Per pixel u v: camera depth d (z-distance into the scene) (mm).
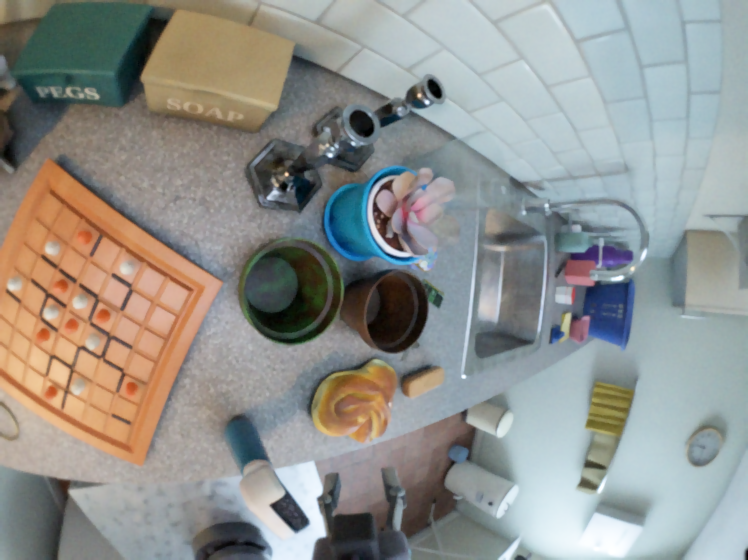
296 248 302
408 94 264
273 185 324
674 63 161
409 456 1875
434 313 538
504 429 1980
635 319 1461
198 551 366
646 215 719
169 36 174
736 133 181
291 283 362
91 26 113
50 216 166
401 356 493
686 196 476
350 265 420
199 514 420
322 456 404
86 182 201
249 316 268
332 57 335
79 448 186
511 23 226
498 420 1989
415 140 486
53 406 166
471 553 1747
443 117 477
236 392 324
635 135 352
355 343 433
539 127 440
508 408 2194
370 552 98
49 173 158
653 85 219
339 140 209
